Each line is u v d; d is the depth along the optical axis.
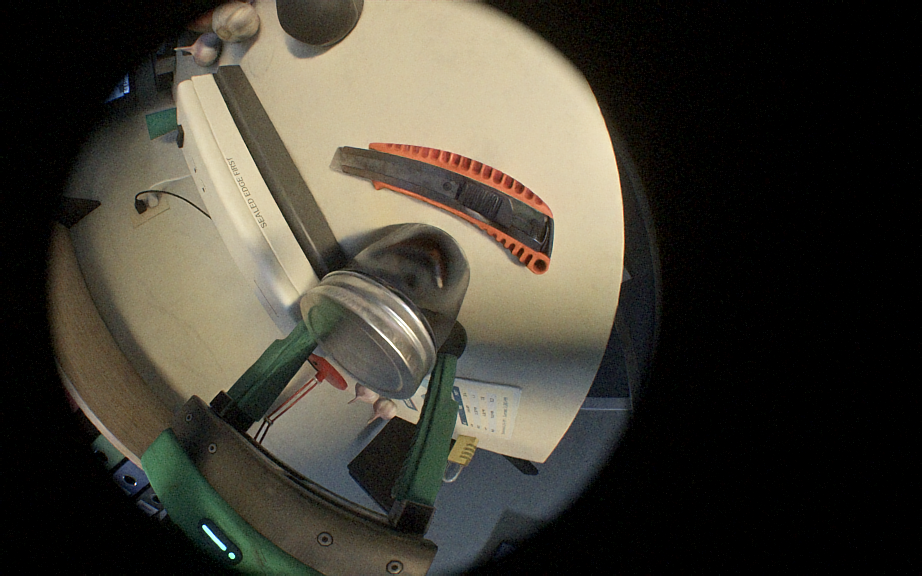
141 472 0.119
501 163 0.074
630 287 0.297
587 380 0.080
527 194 0.070
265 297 0.202
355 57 0.077
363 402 0.773
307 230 0.172
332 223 0.190
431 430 0.060
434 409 0.067
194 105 0.105
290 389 0.584
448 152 0.085
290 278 0.171
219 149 0.130
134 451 0.127
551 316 0.092
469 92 0.061
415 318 0.069
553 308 0.089
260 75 0.122
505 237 0.086
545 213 0.065
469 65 0.050
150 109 0.278
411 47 0.058
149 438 0.186
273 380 0.092
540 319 0.099
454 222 0.113
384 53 0.067
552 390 0.110
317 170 0.161
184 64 0.176
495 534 0.309
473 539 0.342
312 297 0.082
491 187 0.077
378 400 0.373
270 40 0.087
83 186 0.176
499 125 0.063
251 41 0.093
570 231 0.064
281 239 0.167
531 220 0.073
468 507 0.525
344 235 0.189
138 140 0.281
